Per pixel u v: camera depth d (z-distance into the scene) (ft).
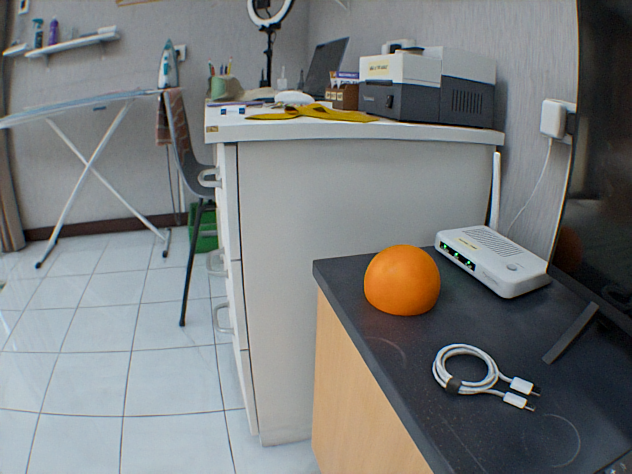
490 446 0.793
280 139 1.715
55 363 3.146
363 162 1.919
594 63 0.929
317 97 3.827
